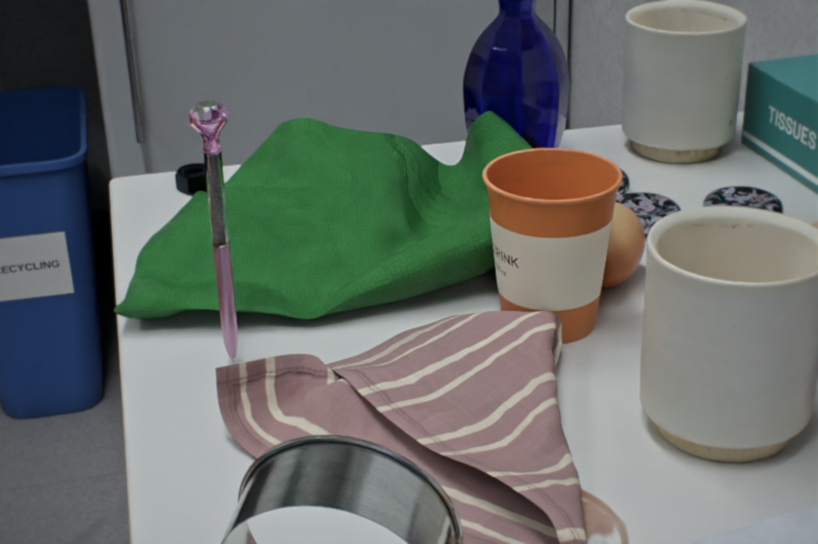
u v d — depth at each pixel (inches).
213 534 22.32
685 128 35.54
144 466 24.15
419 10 69.85
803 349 22.67
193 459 24.31
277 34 68.73
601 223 26.58
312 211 31.80
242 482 19.81
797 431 23.54
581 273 26.89
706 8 36.88
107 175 95.90
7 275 74.68
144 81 68.26
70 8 90.21
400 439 24.43
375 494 18.24
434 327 27.75
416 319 28.85
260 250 31.11
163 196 35.26
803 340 22.57
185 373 27.06
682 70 34.84
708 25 37.01
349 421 24.84
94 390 80.12
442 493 19.16
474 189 34.50
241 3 67.62
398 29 70.04
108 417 79.53
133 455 24.47
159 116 69.24
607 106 70.16
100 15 66.32
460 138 73.55
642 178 35.53
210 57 68.48
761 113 36.30
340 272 30.34
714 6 36.76
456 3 70.13
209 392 26.38
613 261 28.94
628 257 29.10
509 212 26.44
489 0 70.45
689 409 23.22
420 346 27.01
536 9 72.93
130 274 31.16
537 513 22.50
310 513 22.77
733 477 23.40
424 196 33.93
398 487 18.57
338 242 31.04
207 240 31.35
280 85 69.95
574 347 27.60
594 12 70.38
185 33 67.65
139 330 28.72
